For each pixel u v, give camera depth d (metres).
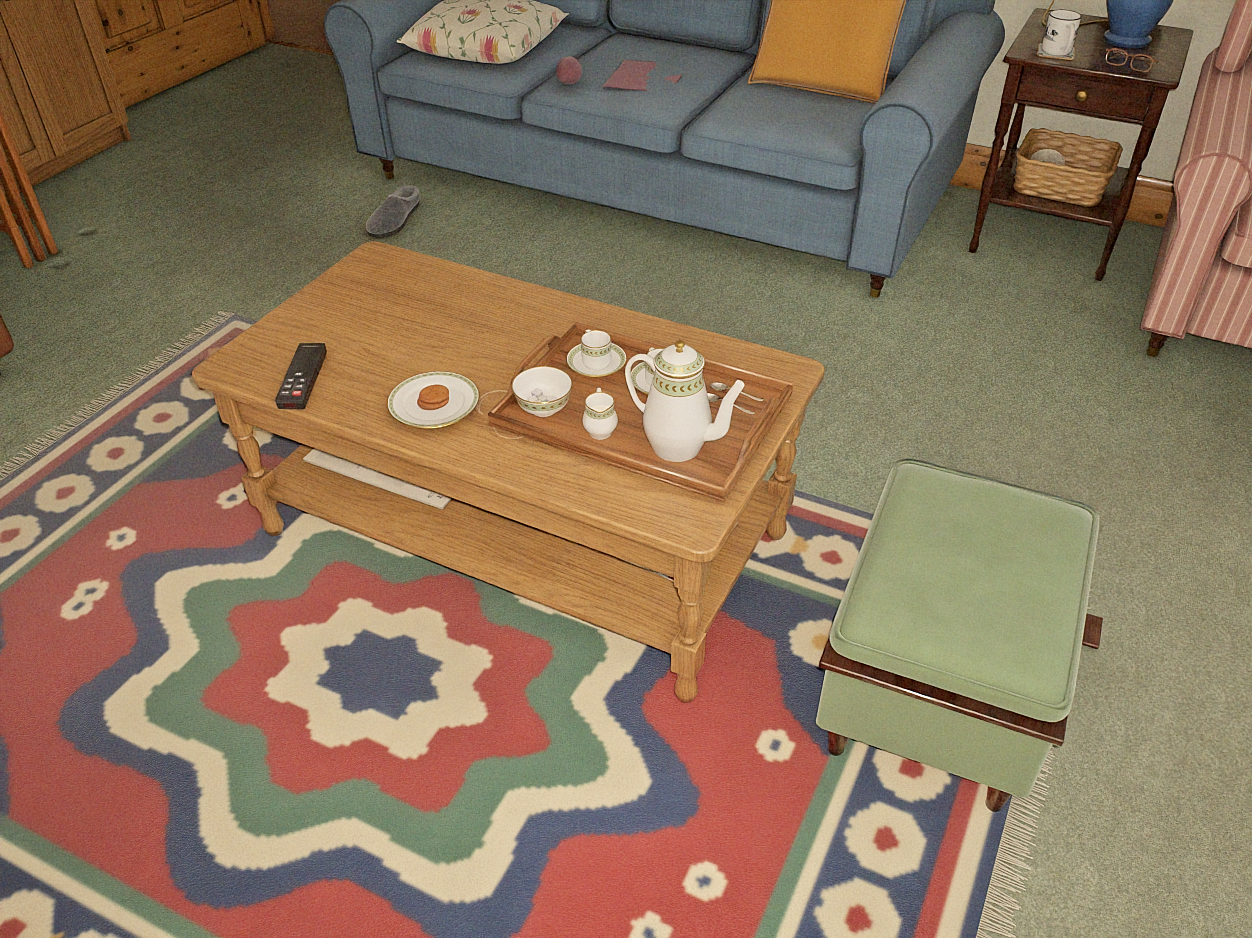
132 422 2.634
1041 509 1.857
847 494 2.423
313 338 2.112
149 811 1.827
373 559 2.274
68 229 3.387
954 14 3.105
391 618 2.149
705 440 1.785
